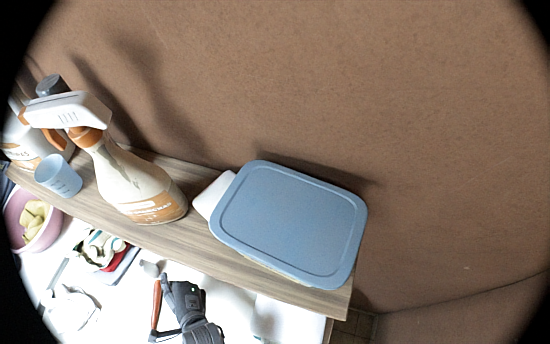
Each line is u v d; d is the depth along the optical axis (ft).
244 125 1.159
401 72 0.719
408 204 1.272
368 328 4.801
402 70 0.712
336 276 0.932
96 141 0.871
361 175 1.195
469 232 1.308
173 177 1.582
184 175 1.590
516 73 0.592
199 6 0.734
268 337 2.189
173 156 1.672
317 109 0.942
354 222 1.054
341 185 1.322
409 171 1.064
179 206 1.343
